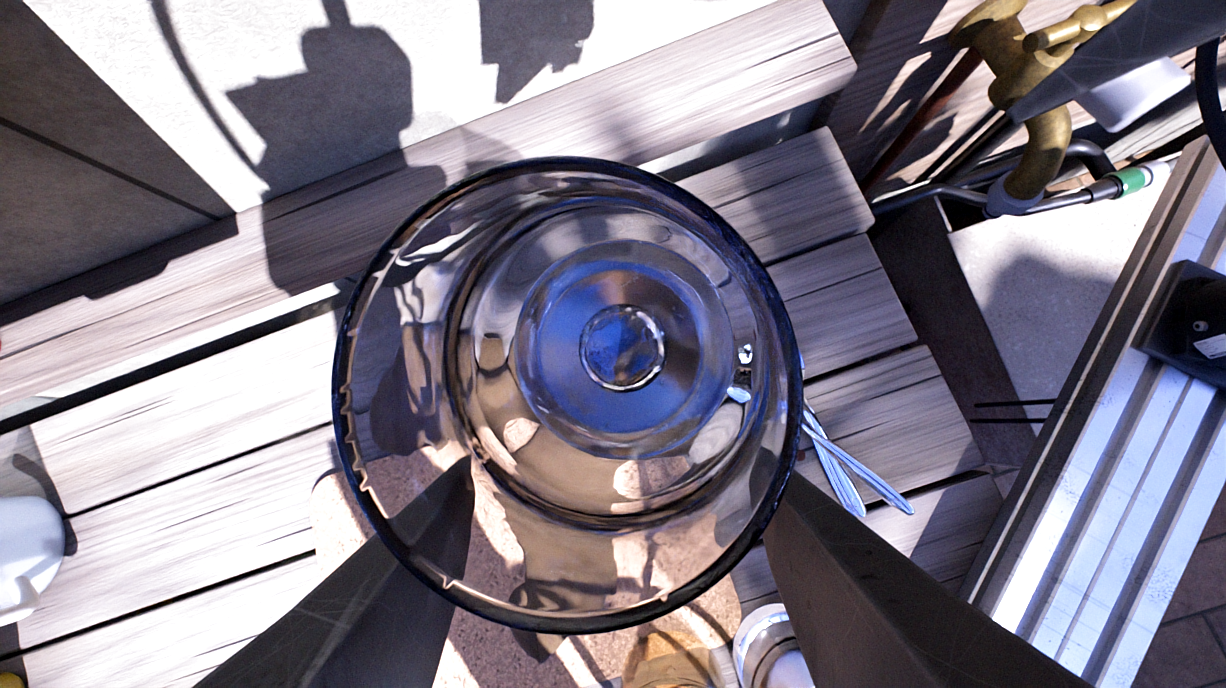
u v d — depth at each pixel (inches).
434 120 12.63
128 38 8.47
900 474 14.68
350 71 10.49
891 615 2.22
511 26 10.74
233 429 17.72
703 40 12.49
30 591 15.90
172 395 18.30
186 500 17.45
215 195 12.61
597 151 12.28
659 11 11.67
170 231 13.32
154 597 16.93
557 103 12.69
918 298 31.91
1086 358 14.21
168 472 17.73
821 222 16.40
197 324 13.11
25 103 8.93
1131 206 25.97
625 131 12.29
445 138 12.92
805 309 15.94
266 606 16.37
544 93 12.79
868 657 2.37
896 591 2.34
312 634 2.32
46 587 17.52
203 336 19.61
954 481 14.56
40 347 13.32
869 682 2.39
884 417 15.03
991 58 14.64
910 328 15.42
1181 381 12.79
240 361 18.20
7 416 20.64
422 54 10.67
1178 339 12.63
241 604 16.49
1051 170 14.54
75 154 10.22
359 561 2.77
